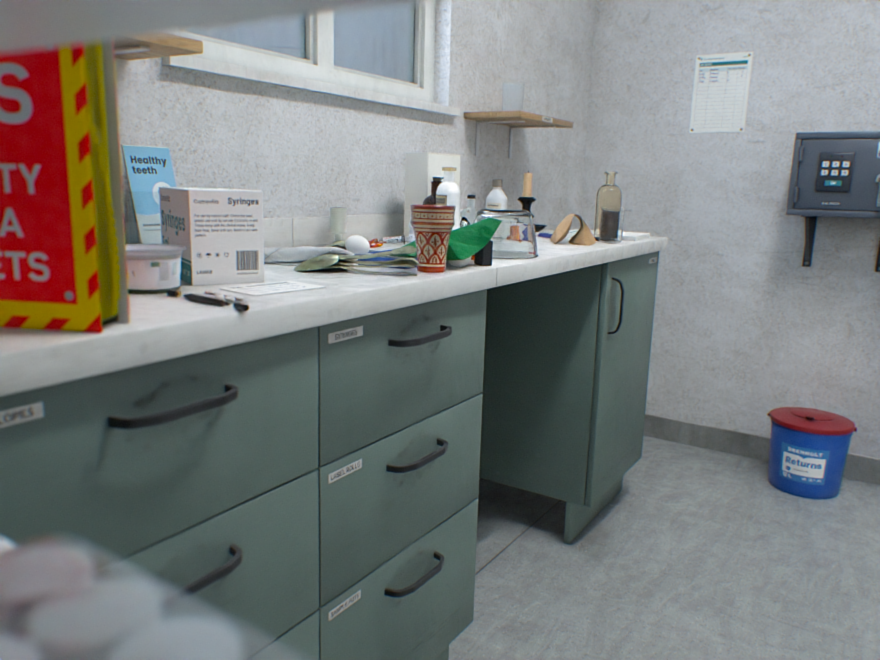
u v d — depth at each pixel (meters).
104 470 0.780
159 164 1.357
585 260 1.833
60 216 0.727
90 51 0.713
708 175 2.945
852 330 2.754
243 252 1.112
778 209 2.827
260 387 0.959
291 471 1.032
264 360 0.959
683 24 2.911
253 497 0.982
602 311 2.069
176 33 1.466
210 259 1.088
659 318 3.138
